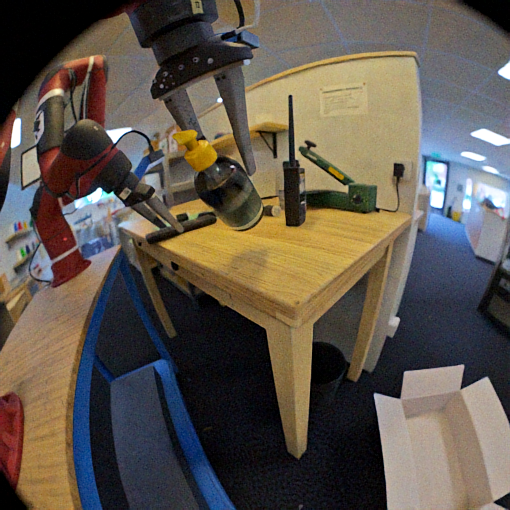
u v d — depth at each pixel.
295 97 0.648
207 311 1.695
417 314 1.580
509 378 0.885
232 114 0.145
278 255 0.304
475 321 1.439
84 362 0.210
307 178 0.847
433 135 2.905
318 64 0.487
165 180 1.112
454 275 2.182
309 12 0.369
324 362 1.060
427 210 3.477
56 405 0.112
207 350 1.325
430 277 2.128
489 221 2.292
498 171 3.531
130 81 0.681
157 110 1.568
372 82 0.448
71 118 0.591
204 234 0.436
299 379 0.402
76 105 0.474
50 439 0.073
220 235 0.416
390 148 0.572
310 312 0.226
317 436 0.849
